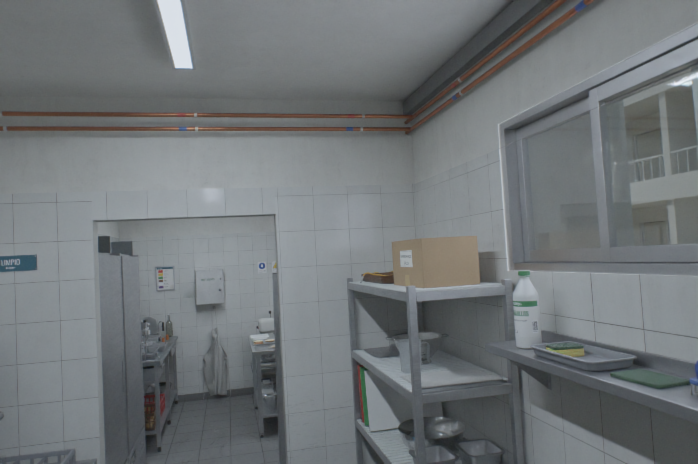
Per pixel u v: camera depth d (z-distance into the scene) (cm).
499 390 202.2
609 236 157.9
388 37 220.2
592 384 135.3
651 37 137.1
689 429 130.7
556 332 182.3
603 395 160.5
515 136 212.8
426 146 291.4
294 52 230.6
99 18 189.5
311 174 298.2
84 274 268.4
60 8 180.8
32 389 260.1
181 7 175.4
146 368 567.0
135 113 265.3
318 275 295.7
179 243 719.2
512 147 212.2
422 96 281.3
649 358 140.8
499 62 204.2
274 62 241.0
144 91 270.9
